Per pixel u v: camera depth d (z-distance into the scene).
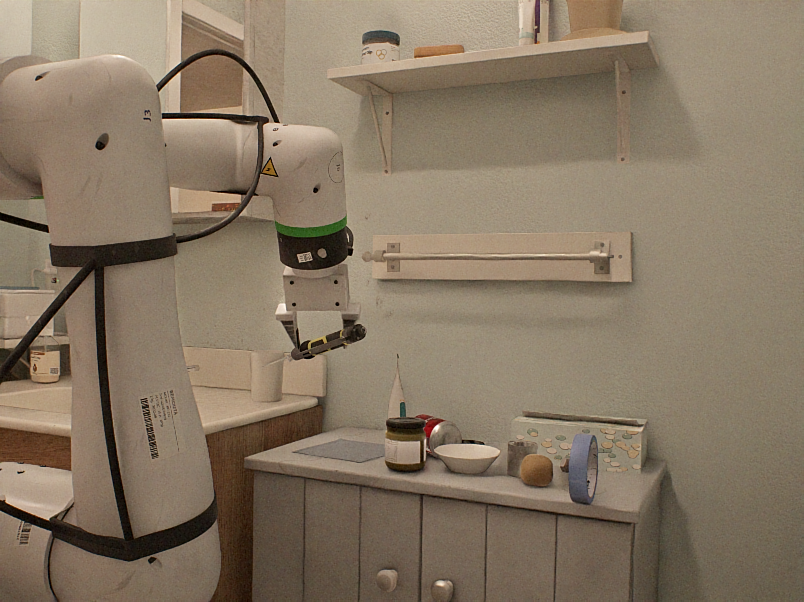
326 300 1.138
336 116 1.647
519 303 1.476
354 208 1.629
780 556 1.284
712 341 1.329
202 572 0.697
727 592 1.319
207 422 1.310
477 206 1.512
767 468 1.292
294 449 1.387
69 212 0.619
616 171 1.397
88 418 0.651
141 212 0.634
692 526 1.344
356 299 1.628
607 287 1.405
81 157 0.608
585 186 1.421
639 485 1.170
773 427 1.288
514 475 1.210
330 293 1.132
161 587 0.670
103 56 0.621
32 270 1.944
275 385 1.559
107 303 0.634
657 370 1.368
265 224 1.727
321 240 1.068
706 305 1.333
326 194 1.042
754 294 1.300
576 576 1.085
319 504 1.266
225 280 1.775
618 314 1.397
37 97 0.614
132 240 0.632
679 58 1.349
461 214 1.526
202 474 0.696
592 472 1.105
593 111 1.414
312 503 1.272
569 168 1.434
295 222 1.052
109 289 0.632
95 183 0.613
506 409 1.488
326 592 1.261
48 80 0.615
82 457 0.657
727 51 1.316
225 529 1.356
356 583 1.237
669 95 1.357
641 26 1.377
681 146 1.349
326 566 1.261
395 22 1.586
